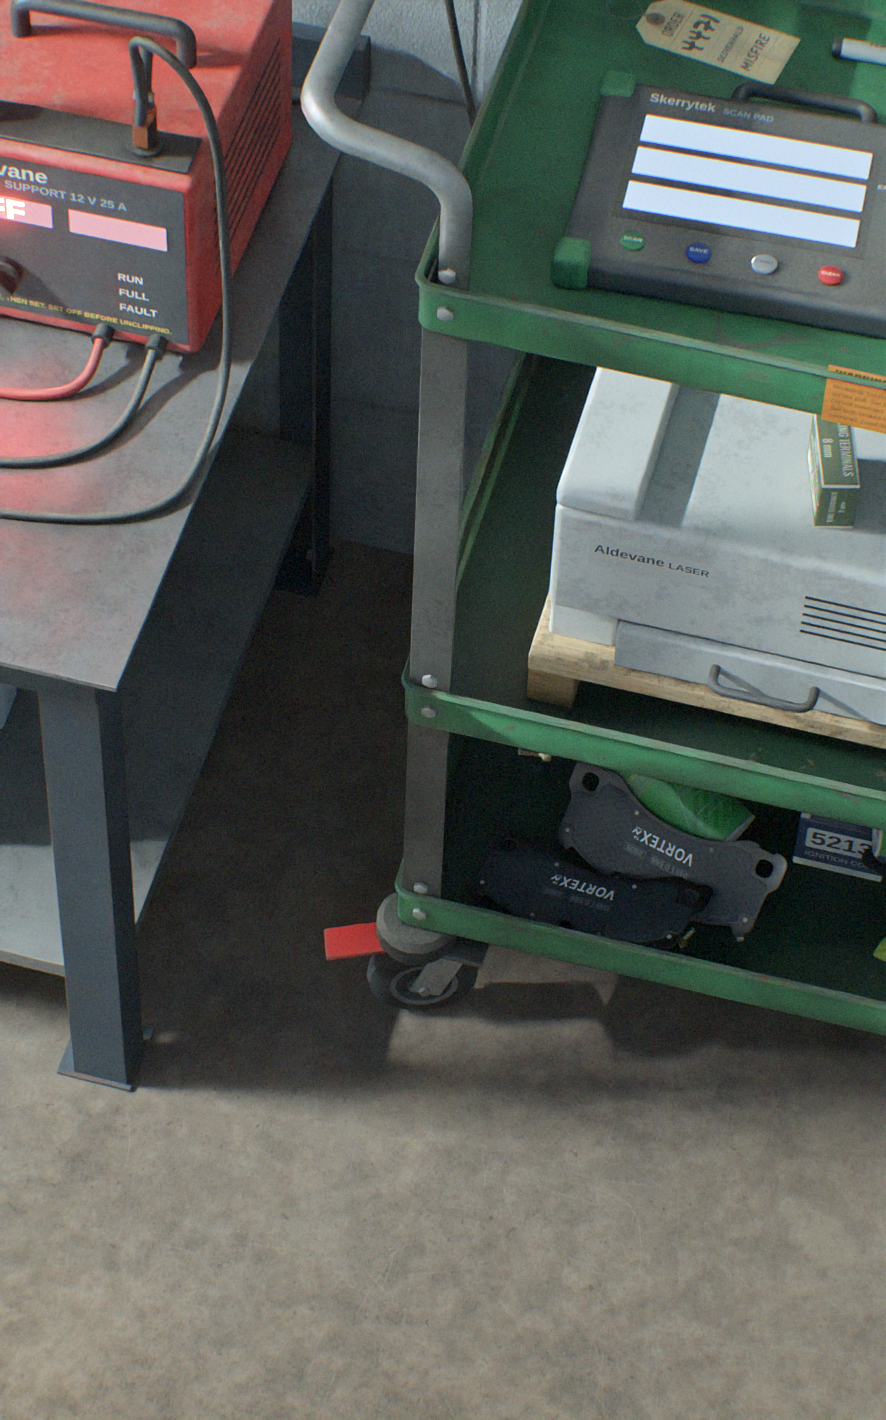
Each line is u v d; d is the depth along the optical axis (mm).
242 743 3480
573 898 3141
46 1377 3052
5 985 3300
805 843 3175
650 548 2782
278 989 3306
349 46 2531
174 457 2871
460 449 2670
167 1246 3136
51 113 2819
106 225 2833
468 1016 3294
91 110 2828
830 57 2773
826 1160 3209
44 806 3227
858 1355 3087
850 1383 3070
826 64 2767
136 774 3253
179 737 3280
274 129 2997
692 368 2535
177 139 2803
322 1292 3112
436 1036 3280
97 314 2916
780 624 2809
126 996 3149
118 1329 3083
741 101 2699
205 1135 3207
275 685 3525
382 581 3611
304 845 3408
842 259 2594
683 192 2630
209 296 2907
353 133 2480
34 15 2897
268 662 3543
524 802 3233
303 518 3597
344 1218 3159
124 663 2740
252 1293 3110
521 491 3087
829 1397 3061
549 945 3116
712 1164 3204
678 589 2809
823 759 2918
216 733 3487
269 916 3356
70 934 3067
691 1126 3228
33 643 2749
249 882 3379
